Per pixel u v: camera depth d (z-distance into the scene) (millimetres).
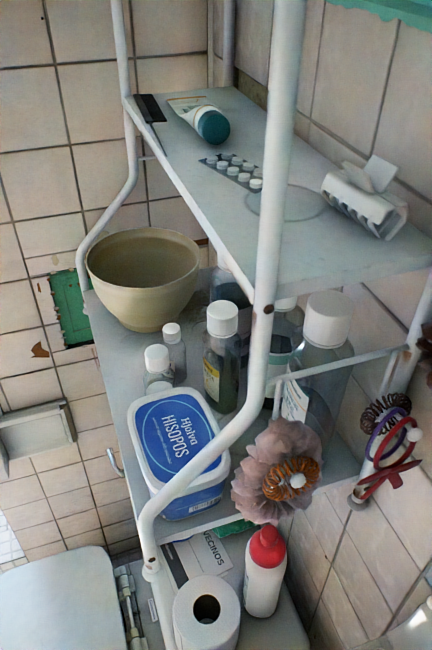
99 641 1073
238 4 633
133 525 1546
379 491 551
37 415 1083
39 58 691
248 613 842
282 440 388
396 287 445
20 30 664
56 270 905
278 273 346
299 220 402
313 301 447
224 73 679
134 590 1189
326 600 786
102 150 797
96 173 817
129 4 687
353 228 393
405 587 542
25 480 1244
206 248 981
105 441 1250
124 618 1148
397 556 545
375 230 373
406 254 364
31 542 1424
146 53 730
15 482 1236
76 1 664
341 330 445
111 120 773
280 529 942
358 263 355
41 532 1409
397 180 417
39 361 1024
